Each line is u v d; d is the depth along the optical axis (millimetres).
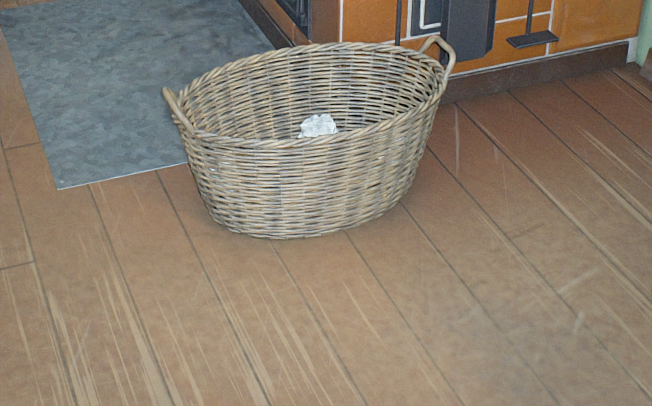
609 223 1793
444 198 1850
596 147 1985
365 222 1787
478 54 2057
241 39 2334
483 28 2036
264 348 1544
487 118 2069
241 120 1862
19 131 2025
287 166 1653
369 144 1682
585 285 1661
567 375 1502
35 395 1467
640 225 1789
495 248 1737
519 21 2100
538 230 1777
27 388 1478
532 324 1588
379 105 1912
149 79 2187
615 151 1974
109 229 1775
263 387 1481
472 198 1851
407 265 1700
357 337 1564
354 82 1909
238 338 1561
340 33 1969
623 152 1972
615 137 2014
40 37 2339
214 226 1783
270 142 1624
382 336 1566
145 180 1892
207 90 1801
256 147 1631
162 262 1704
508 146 1987
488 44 2042
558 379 1495
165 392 1472
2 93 2142
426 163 1940
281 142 1623
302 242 1748
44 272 1683
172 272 1684
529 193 1864
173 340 1557
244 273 1683
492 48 2033
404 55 1872
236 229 1750
